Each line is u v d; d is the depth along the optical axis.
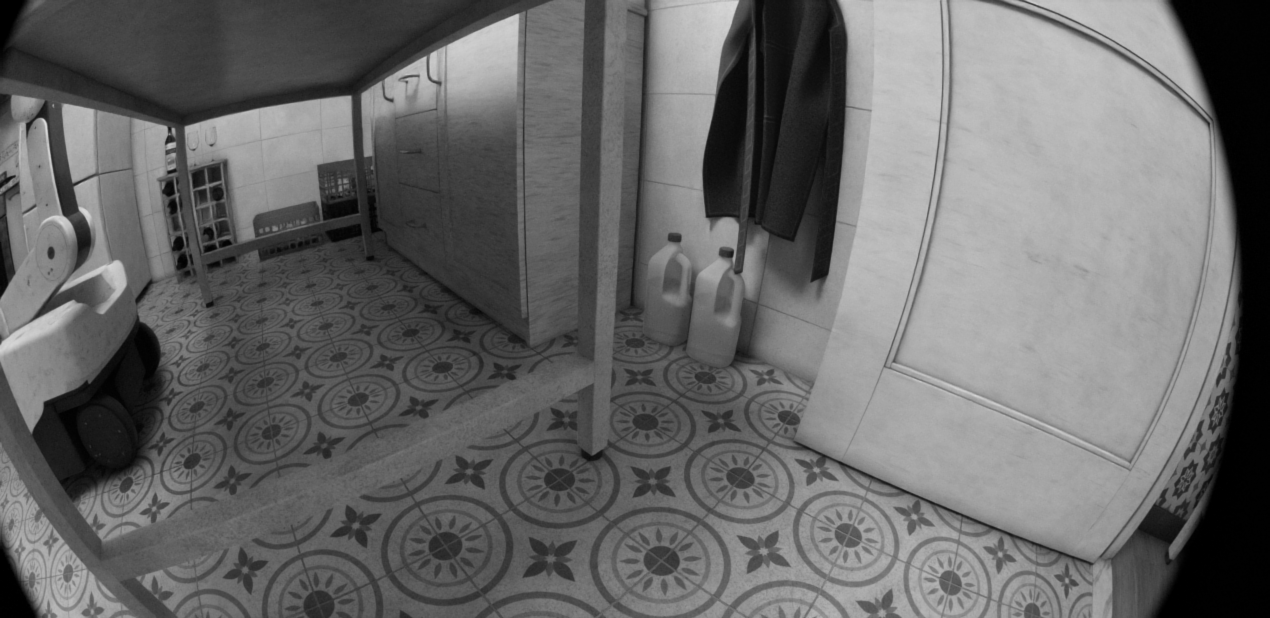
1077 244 0.271
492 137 0.894
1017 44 0.256
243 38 0.432
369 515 0.521
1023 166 0.318
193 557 0.210
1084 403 0.275
